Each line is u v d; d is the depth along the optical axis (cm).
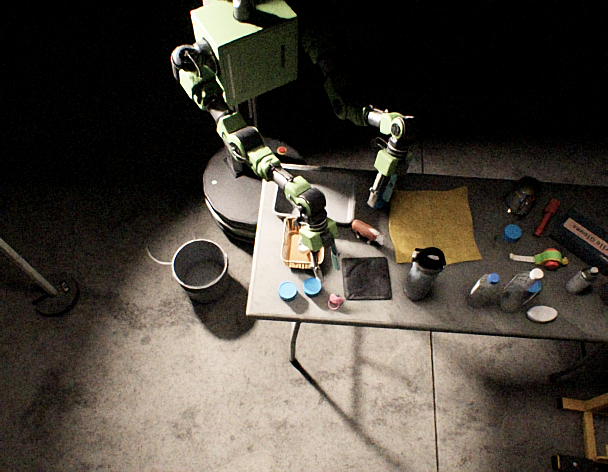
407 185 191.3
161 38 326.5
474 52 331.7
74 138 288.1
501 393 230.4
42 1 339.7
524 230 184.0
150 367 230.1
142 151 285.6
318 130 297.2
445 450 218.3
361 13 345.2
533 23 346.4
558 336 166.1
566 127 305.1
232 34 157.3
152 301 244.7
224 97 174.1
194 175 279.4
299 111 303.4
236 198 242.9
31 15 333.1
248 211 239.8
